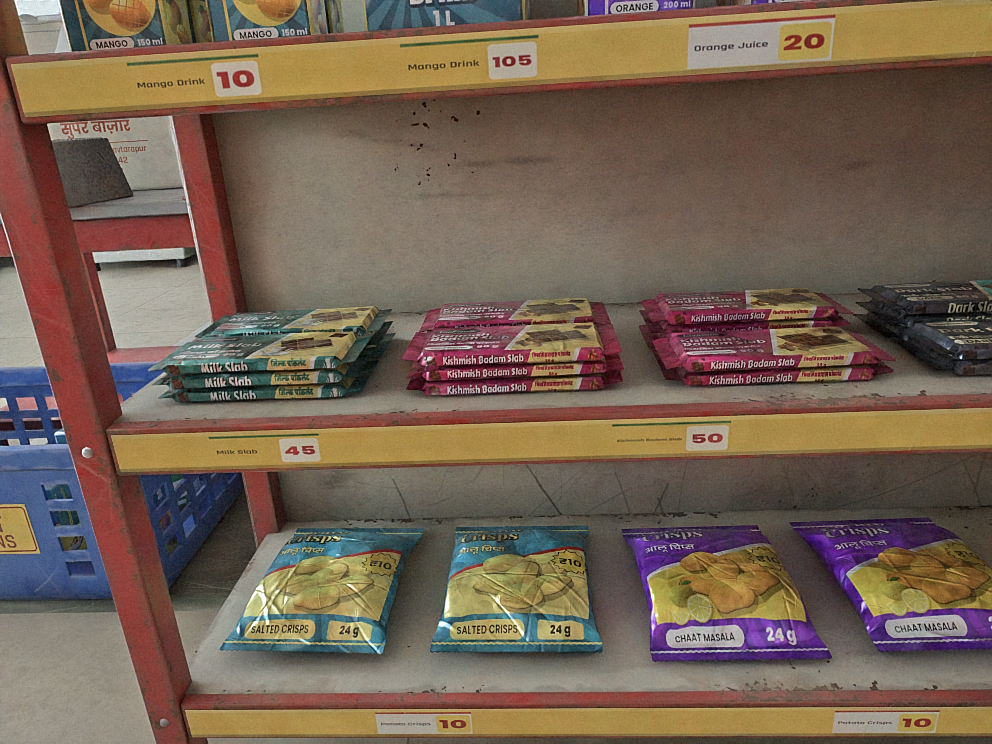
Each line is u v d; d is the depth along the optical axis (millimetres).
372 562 665
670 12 373
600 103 637
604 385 488
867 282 681
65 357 458
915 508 758
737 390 477
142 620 530
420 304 711
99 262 2992
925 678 542
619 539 736
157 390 542
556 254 686
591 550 721
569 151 653
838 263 676
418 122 650
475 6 410
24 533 865
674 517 769
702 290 692
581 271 691
